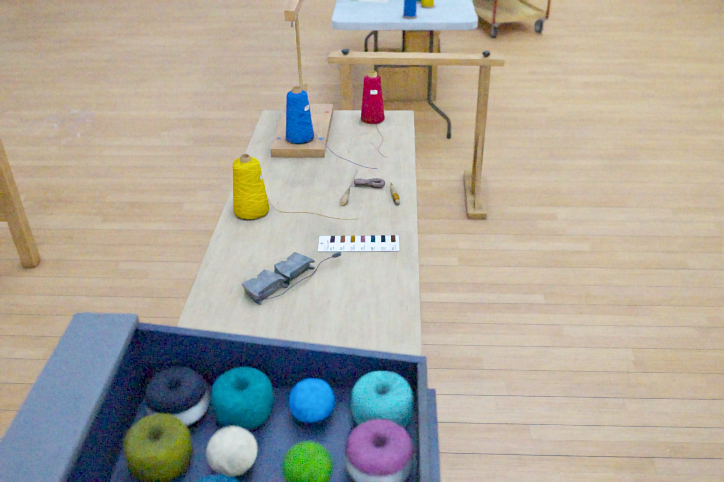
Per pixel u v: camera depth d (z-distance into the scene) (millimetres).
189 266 3136
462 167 3857
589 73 4985
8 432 1028
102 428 1115
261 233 1893
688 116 4365
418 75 4531
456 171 3821
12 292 3000
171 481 1145
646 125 4265
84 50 5576
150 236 3342
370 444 1110
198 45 5619
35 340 2744
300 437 1217
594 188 3647
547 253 3174
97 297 2963
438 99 4637
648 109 4459
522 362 2603
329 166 2201
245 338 1260
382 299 1653
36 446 1006
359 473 1094
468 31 5798
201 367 1296
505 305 2877
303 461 1088
